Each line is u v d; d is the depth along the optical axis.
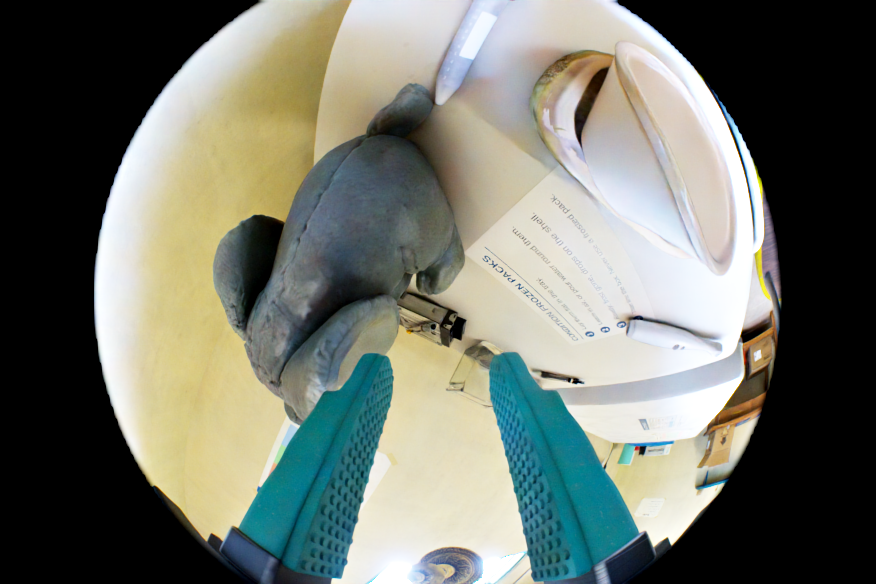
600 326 0.202
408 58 0.074
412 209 0.124
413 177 0.117
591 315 0.198
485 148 0.125
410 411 0.520
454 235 0.186
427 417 0.532
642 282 0.127
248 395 0.340
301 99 0.181
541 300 0.226
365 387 0.065
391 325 0.145
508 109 0.091
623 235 0.114
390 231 0.119
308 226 0.103
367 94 0.110
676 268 0.089
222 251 0.088
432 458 0.495
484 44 0.052
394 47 0.065
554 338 0.271
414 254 0.148
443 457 0.508
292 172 0.332
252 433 0.305
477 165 0.141
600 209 0.113
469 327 0.368
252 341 0.107
